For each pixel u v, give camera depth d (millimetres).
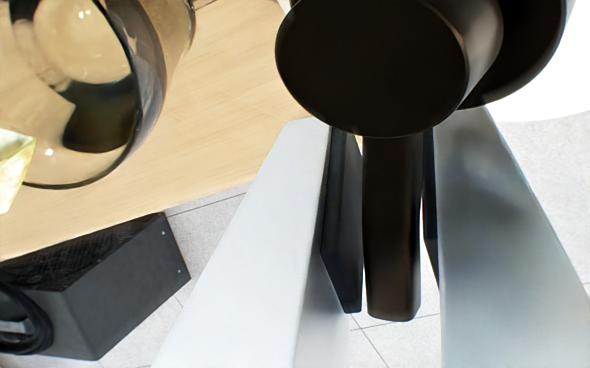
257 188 122
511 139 1397
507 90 113
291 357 92
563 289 91
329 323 109
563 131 1354
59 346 1618
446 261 99
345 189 122
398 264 112
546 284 92
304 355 95
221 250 111
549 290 91
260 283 104
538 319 88
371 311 118
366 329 1711
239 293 103
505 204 106
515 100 143
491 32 97
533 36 108
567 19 108
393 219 108
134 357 2037
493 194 108
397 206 107
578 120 1335
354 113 98
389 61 93
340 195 119
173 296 1879
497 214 105
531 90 139
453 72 91
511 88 113
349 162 129
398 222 108
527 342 86
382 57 93
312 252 108
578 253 1447
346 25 92
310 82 97
